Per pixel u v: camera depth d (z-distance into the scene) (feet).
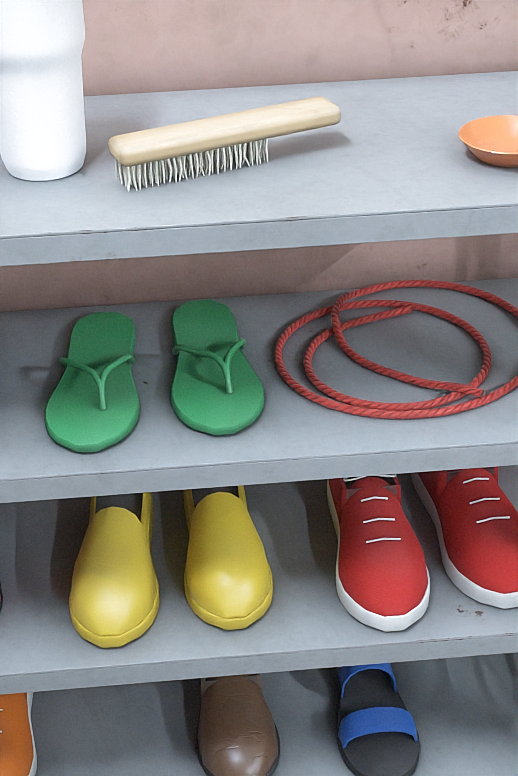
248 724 4.944
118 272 4.758
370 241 3.574
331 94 4.292
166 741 5.088
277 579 4.671
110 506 4.900
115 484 3.942
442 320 4.606
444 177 3.703
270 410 4.159
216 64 4.373
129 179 3.668
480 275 4.886
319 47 4.371
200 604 4.474
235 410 4.091
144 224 3.506
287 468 3.962
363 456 3.961
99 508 4.893
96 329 4.547
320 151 3.891
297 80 4.426
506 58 4.444
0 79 3.596
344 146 3.917
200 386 4.215
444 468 4.010
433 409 4.085
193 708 5.228
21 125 3.657
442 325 4.577
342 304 4.646
